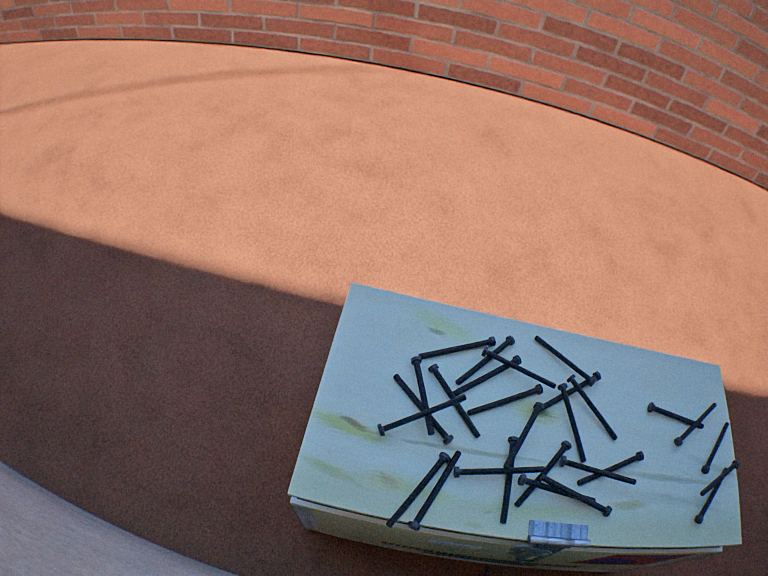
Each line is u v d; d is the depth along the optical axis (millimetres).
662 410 583
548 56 1416
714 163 1524
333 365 597
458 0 1337
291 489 489
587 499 491
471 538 511
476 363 620
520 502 495
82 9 1533
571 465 525
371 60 1589
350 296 669
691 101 1365
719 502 500
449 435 538
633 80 1386
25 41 1681
